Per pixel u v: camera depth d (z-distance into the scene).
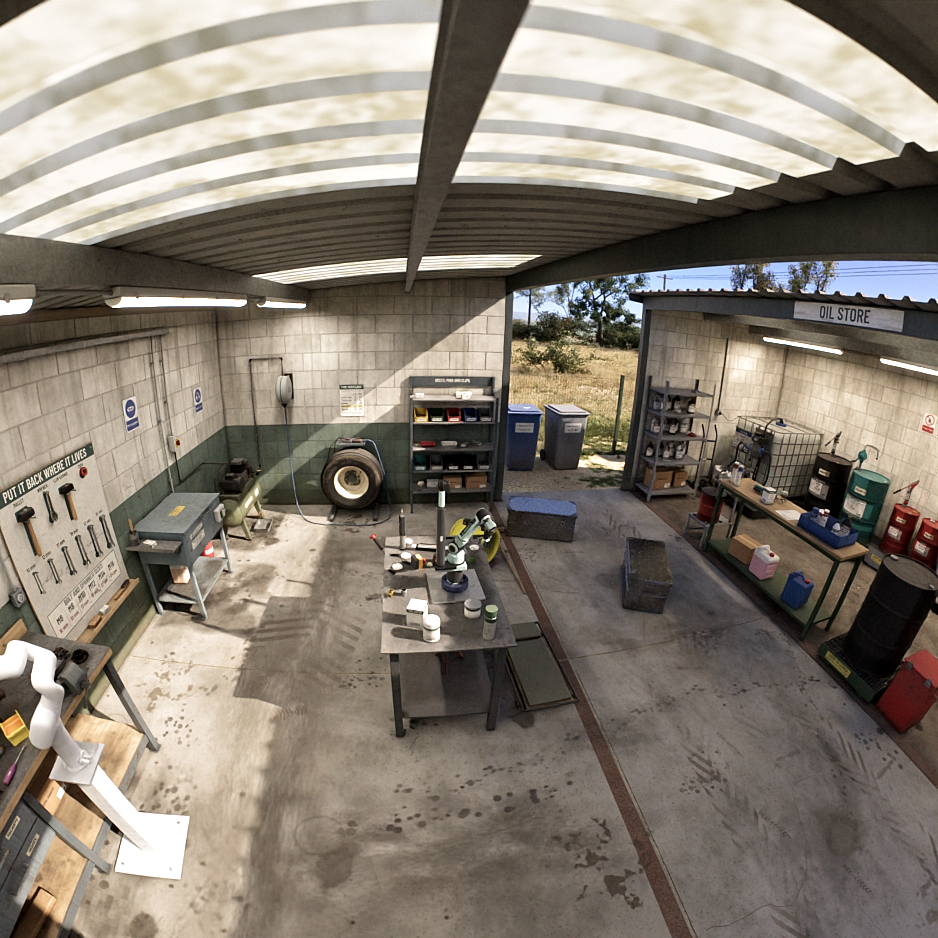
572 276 2.958
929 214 0.534
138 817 1.326
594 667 2.946
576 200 1.368
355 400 5.223
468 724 2.485
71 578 2.153
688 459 5.915
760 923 0.970
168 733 2.121
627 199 1.275
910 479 3.573
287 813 1.774
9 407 1.676
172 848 1.400
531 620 3.519
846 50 0.258
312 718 2.456
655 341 5.546
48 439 2.030
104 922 0.896
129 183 0.709
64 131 0.408
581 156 0.897
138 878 1.185
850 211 0.775
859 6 0.189
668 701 2.542
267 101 0.544
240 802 1.783
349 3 0.347
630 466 6.149
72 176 0.567
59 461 2.118
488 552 4.408
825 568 3.904
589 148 0.837
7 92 0.256
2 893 0.546
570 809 1.851
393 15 0.369
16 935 0.547
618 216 1.579
